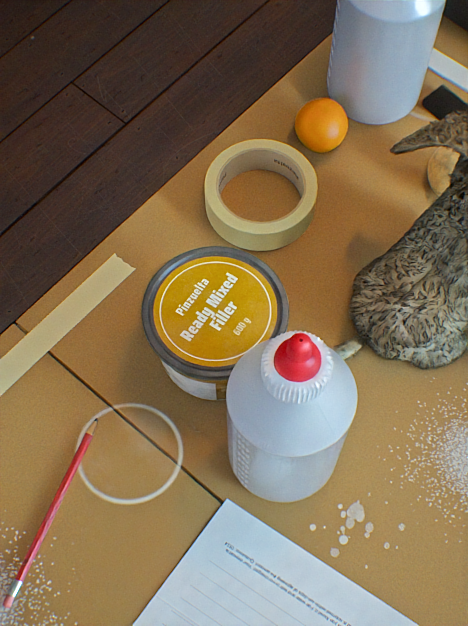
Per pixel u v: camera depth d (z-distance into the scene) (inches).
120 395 35.57
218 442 34.92
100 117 74.03
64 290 37.09
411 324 33.70
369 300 34.27
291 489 31.95
